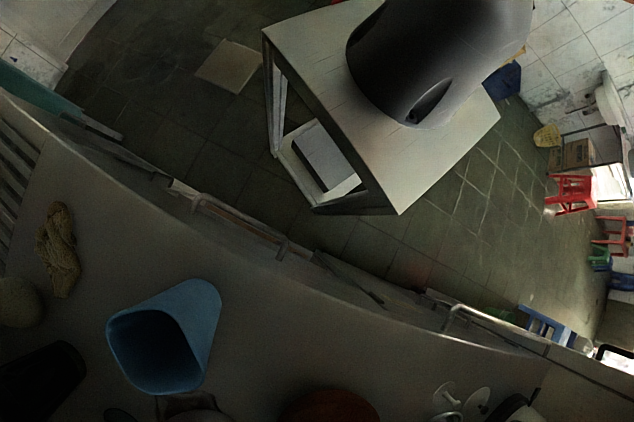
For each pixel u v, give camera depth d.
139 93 0.942
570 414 0.221
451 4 0.145
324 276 0.368
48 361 0.114
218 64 1.032
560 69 1.021
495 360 0.266
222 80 1.033
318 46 0.305
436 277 1.210
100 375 0.160
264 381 0.200
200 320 0.129
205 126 1.011
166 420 0.165
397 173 0.316
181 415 0.166
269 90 0.473
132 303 0.179
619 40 0.544
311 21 0.305
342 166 0.866
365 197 0.389
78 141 0.383
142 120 0.944
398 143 0.319
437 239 1.220
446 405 0.244
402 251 1.171
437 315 0.500
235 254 0.204
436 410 0.240
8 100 0.142
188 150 0.990
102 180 0.179
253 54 1.070
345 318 0.220
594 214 1.848
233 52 1.049
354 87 0.311
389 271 1.151
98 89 0.886
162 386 0.101
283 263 0.310
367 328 0.224
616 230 1.736
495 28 0.141
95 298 0.169
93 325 0.165
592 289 1.821
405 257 1.173
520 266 1.389
